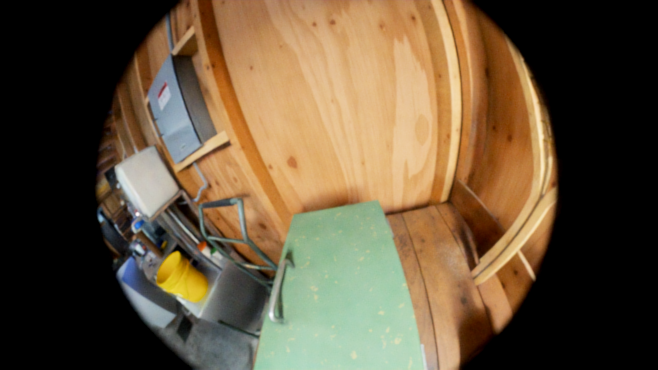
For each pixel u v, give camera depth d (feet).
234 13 0.731
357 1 0.684
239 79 1.226
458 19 0.369
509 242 0.370
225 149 1.756
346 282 0.601
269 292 2.856
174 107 1.047
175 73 0.884
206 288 1.757
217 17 0.717
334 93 1.276
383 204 1.966
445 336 0.379
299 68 1.158
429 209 1.381
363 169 1.704
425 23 0.654
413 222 1.328
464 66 0.625
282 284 0.657
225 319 1.678
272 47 1.030
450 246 0.931
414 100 1.185
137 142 1.649
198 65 1.069
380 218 0.898
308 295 0.579
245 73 1.188
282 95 1.326
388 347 0.282
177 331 1.606
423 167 1.576
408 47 0.892
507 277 0.366
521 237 0.281
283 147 1.662
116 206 4.957
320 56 1.077
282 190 2.032
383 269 0.602
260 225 2.618
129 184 0.839
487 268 0.484
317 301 0.543
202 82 1.213
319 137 1.552
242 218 1.454
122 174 0.726
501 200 0.731
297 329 0.427
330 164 1.720
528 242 0.346
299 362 0.283
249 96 1.341
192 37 0.679
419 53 0.899
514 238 0.349
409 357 0.215
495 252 0.458
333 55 1.061
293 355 0.313
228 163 1.885
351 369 0.236
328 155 1.659
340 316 0.457
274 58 1.101
